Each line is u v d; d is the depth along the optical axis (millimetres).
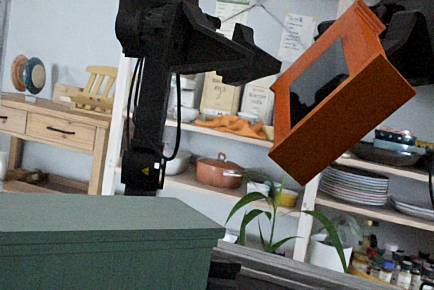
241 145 2381
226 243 881
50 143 2137
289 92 385
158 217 338
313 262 1843
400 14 393
